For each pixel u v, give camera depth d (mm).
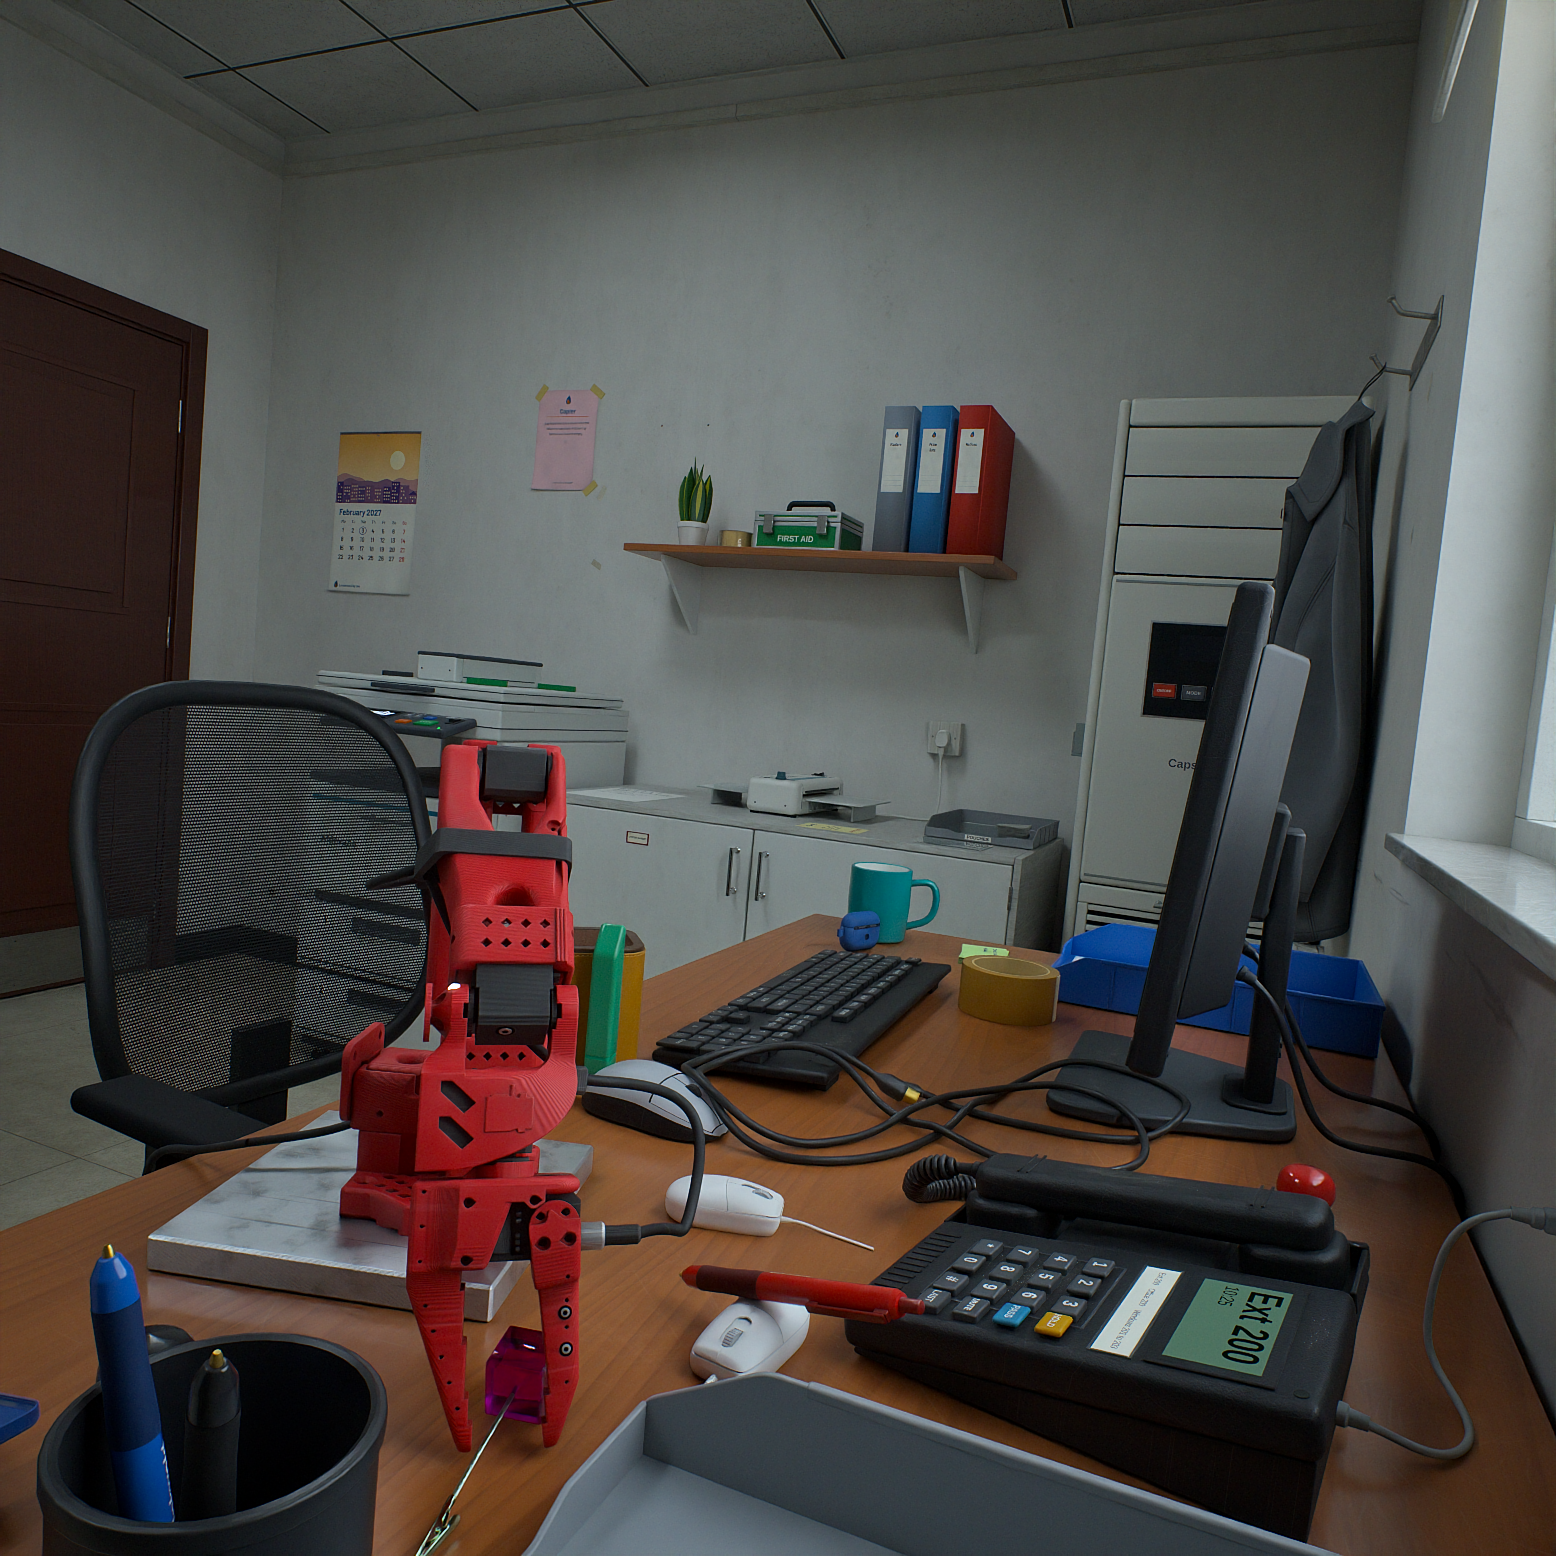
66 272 3145
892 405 2987
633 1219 638
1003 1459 378
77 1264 538
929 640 2969
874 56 2957
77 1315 497
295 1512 266
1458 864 1002
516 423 3444
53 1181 2174
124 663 3447
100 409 3278
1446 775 1312
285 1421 332
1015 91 2836
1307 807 1778
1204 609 2375
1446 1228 723
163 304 3429
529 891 510
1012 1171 608
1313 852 1766
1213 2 2616
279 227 3786
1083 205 2782
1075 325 2799
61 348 3158
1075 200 2789
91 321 3228
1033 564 2858
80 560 3275
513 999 468
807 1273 596
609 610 3339
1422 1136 896
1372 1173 808
